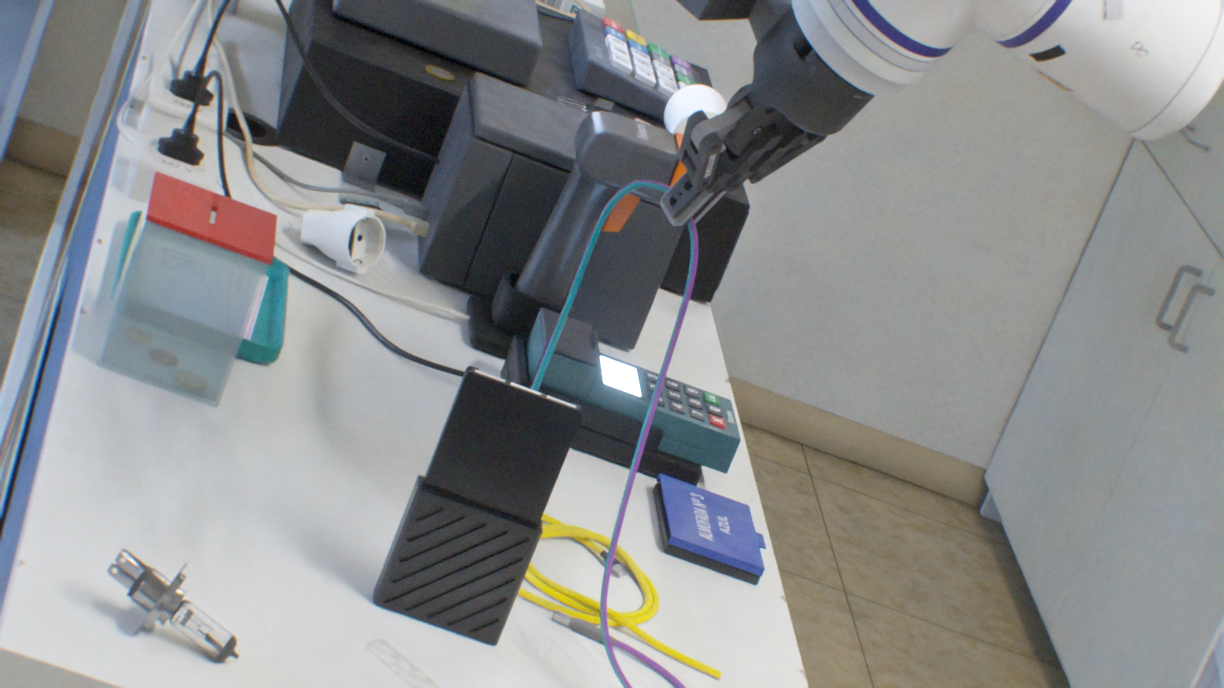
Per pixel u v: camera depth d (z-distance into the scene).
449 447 2.019
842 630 4.937
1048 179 5.495
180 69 2.875
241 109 2.842
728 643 2.219
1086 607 4.979
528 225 2.624
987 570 5.431
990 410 5.639
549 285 2.549
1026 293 5.566
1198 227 5.037
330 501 2.165
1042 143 5.471
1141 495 4.907
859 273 5.528
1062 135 5.469
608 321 2.660
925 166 5.469
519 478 2.029
